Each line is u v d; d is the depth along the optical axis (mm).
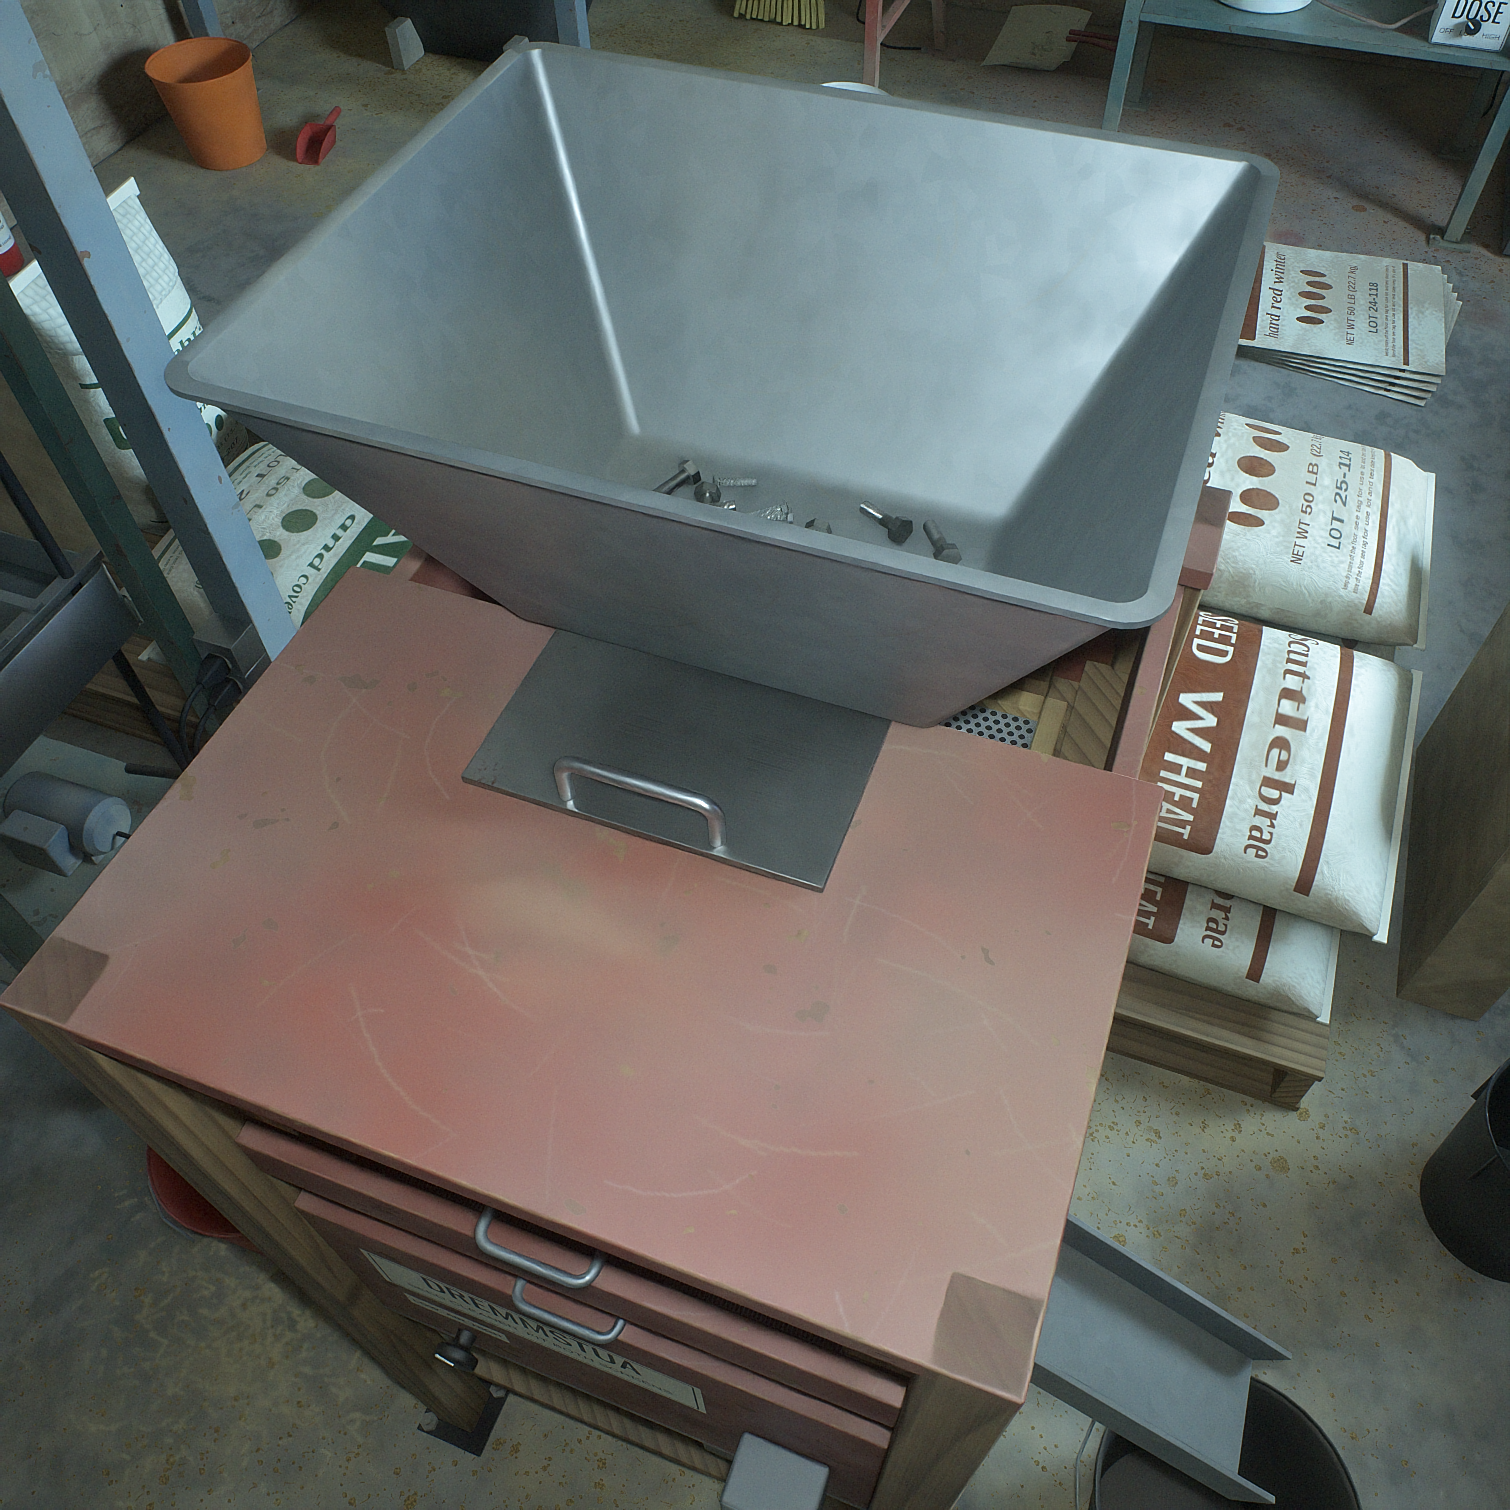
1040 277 837
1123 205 802
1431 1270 1727
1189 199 788
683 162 880
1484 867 1744
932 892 753
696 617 741
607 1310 877
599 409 951
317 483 2151
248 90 3482
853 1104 674
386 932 742
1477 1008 1922
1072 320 842
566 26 3271
